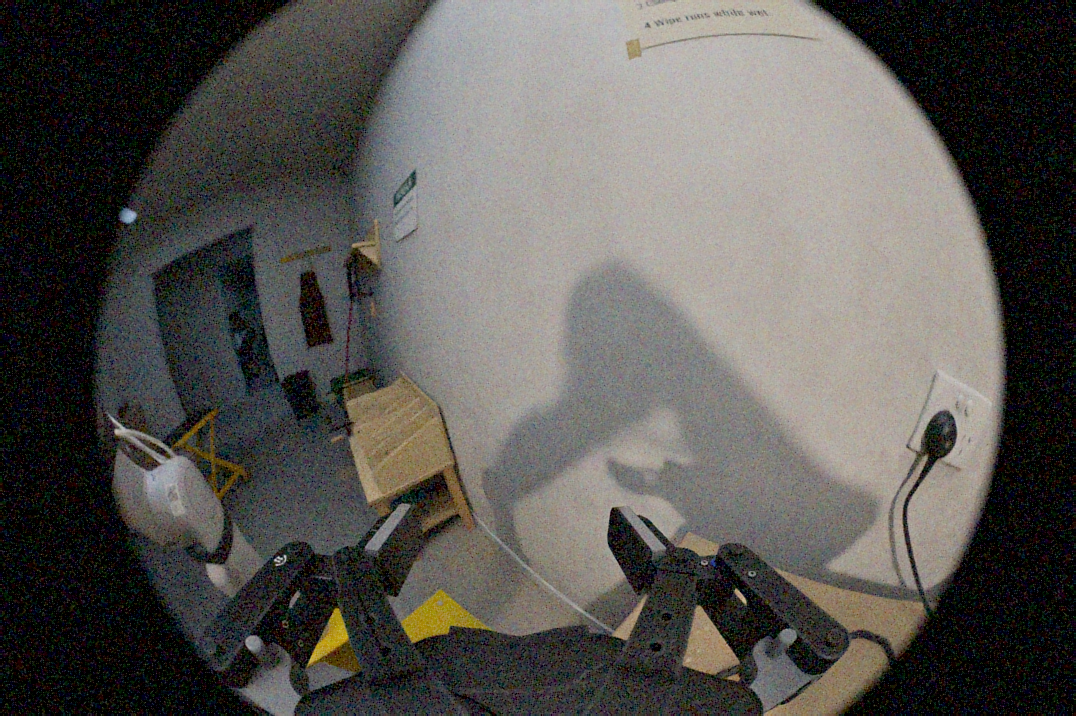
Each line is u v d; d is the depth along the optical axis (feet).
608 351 0.978
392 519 0.249
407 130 1.678
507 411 1.669
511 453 1.832
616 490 1.174
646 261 0.756
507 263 1.229
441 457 2.838
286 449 4.695
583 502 1.399
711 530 0.831
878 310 0.285
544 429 1.436
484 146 1.063
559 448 1.393
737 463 0.709
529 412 1.488
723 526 0.786
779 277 0.487
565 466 1.408
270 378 9.616
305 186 4.759
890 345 0.271
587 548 1.550
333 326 7.205
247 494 2.893
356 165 4.202
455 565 2.886
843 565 0.356
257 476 3.503
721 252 0.582
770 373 0.577
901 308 0.220
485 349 1.626
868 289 0.296
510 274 1.238
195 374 4.502
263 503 2.899
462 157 1.217
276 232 4.632
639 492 1.070
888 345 0.276
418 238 1.960
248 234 5.487
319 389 7.229
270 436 5.065
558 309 1.091
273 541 2.250
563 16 0.405
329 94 1.878
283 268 5.265
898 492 0.228
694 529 0.894
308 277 5.949
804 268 0.426
